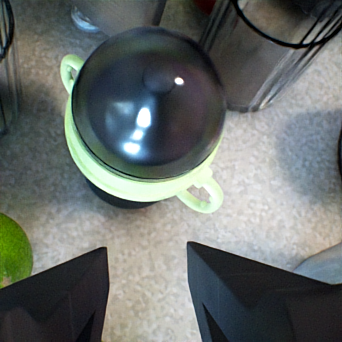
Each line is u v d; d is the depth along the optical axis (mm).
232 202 387
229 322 104
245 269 115
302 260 383
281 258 381
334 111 417
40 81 389
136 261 366
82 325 116
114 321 354
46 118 383
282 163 400
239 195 389
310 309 73
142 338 354
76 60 306
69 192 372
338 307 74
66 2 408
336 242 390
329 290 76
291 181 397
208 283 121
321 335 71
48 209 367
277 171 398
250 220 385
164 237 373
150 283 364
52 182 372
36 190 369
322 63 426
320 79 422
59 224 365
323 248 388
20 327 79
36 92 387
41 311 95
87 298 121
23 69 390
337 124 415
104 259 140
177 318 361
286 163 400
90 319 126
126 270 364
